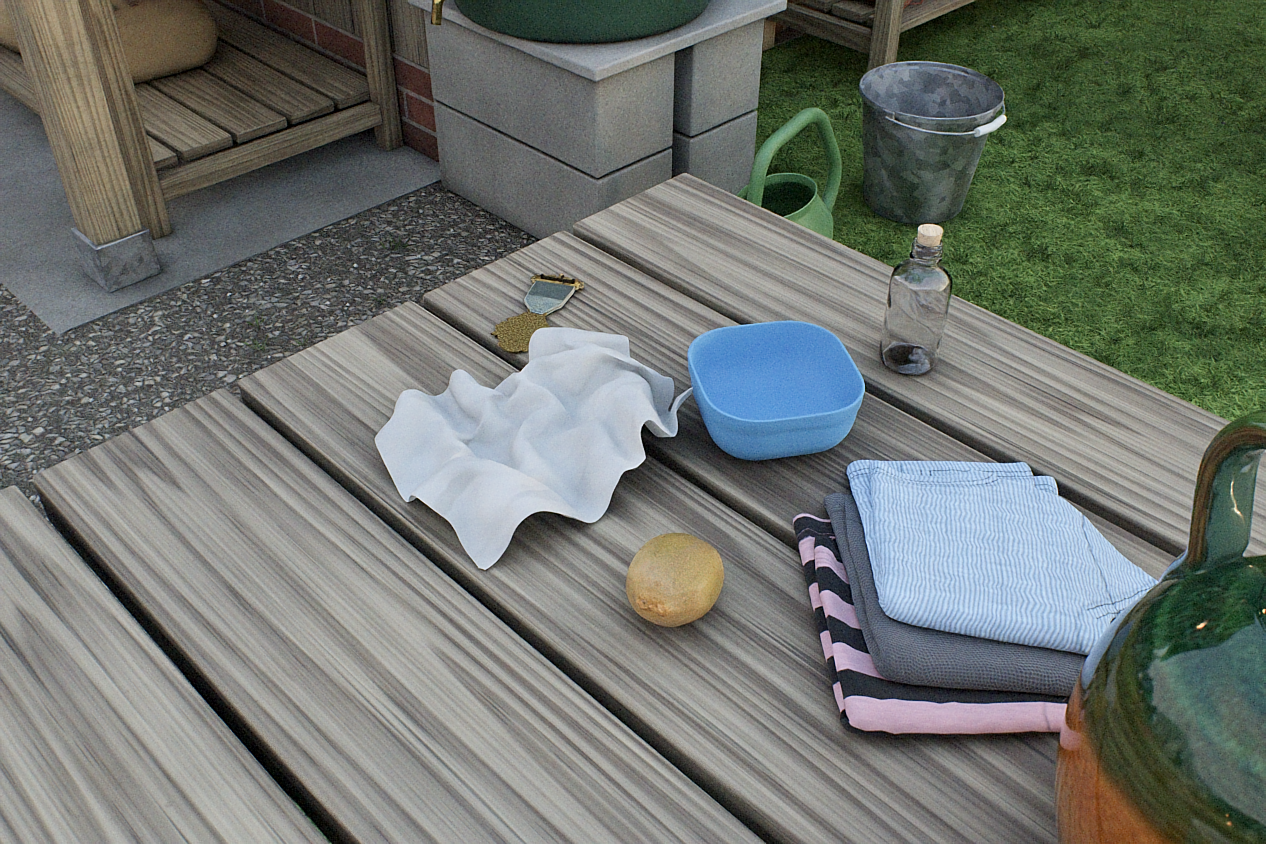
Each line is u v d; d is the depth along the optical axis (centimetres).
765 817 54.4
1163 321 219.2
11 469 187.4
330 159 270.2
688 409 77.7
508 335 83.6
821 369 77.9
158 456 73.8
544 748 57.1
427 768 56.2
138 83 268.7
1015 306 224.5
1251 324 220.0
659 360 81.9
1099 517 69.8
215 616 63.6
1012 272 234.0
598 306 87.1
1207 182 263.6
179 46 269.1
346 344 83.3
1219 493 42.7
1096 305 224.9
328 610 64.0
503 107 231.9
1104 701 43.1
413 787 55.4
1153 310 223.6
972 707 57.5
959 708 57.4
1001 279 232.0
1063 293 228.1
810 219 200.4
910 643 59.0
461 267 234.8
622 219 97.0
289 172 265.2
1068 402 78.2
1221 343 215.3
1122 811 41.6
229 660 61.3
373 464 73.3
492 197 248.4
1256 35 331.9
